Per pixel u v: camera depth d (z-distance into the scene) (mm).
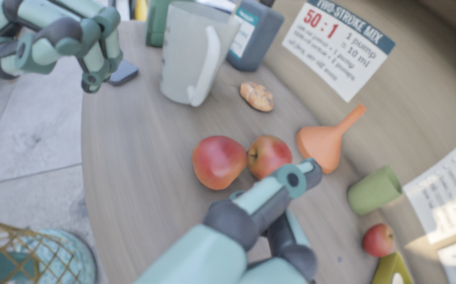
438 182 199
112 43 70
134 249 141
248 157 255
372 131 347
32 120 849
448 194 172
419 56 206
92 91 79
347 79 378
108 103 245
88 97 236
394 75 272
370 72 321
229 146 189
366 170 371
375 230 212
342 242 229
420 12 166
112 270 118
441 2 97
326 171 323
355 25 315
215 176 180
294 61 503
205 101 335
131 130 232
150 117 261
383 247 183
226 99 365
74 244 502
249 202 51
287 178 59
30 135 785
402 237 268
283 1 465
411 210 257
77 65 1389
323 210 263
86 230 671
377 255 189
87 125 207
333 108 431
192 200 203
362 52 324
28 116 844
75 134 974
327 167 315
